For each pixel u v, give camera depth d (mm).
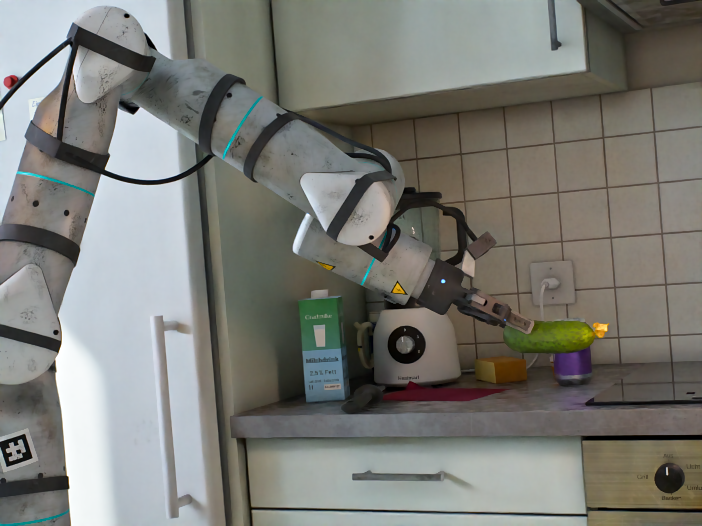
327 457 1961
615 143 2306
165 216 1986
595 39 2049
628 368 2233
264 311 2132
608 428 1721
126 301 2027
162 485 2013
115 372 2044
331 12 2173
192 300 1974
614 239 2315
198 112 1560
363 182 1543
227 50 2072
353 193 1546
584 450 1754
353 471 1942
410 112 2367
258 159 1568
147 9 1983
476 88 2086
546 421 1760
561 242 2359
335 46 2172
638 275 2298
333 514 1961
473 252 1728
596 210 2327
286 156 1561
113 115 1523
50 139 1472
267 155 1563
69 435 2092
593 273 2335
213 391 2006
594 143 2323
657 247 2281
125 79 1506
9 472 1507
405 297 1711
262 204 2152
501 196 2407
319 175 1558
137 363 2024
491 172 2414
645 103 2278
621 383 1967
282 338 2188
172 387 1996
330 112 2264
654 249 2283
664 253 2276
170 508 1936
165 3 1968
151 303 2006
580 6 1980
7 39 2110
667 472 1681
